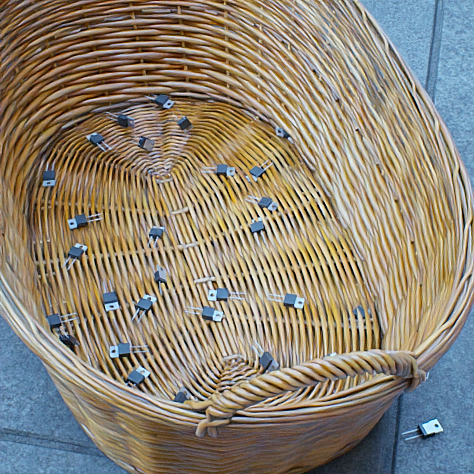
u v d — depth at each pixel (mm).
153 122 1030
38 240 929
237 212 949
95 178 982
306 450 733
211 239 929
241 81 1026
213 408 609
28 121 975
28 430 815
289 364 840
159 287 899
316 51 943
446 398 829
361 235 901
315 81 947
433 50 1115
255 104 1023
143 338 862
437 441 804
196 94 1047
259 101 1023
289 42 968
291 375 596
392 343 822
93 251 926
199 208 951
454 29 1132
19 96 964
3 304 682
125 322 874
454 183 751
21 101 963
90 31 997
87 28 999
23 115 967
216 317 871
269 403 820
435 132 788
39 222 944
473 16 1147
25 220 934
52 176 974
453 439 805
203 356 849
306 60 957
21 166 955
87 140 1014
